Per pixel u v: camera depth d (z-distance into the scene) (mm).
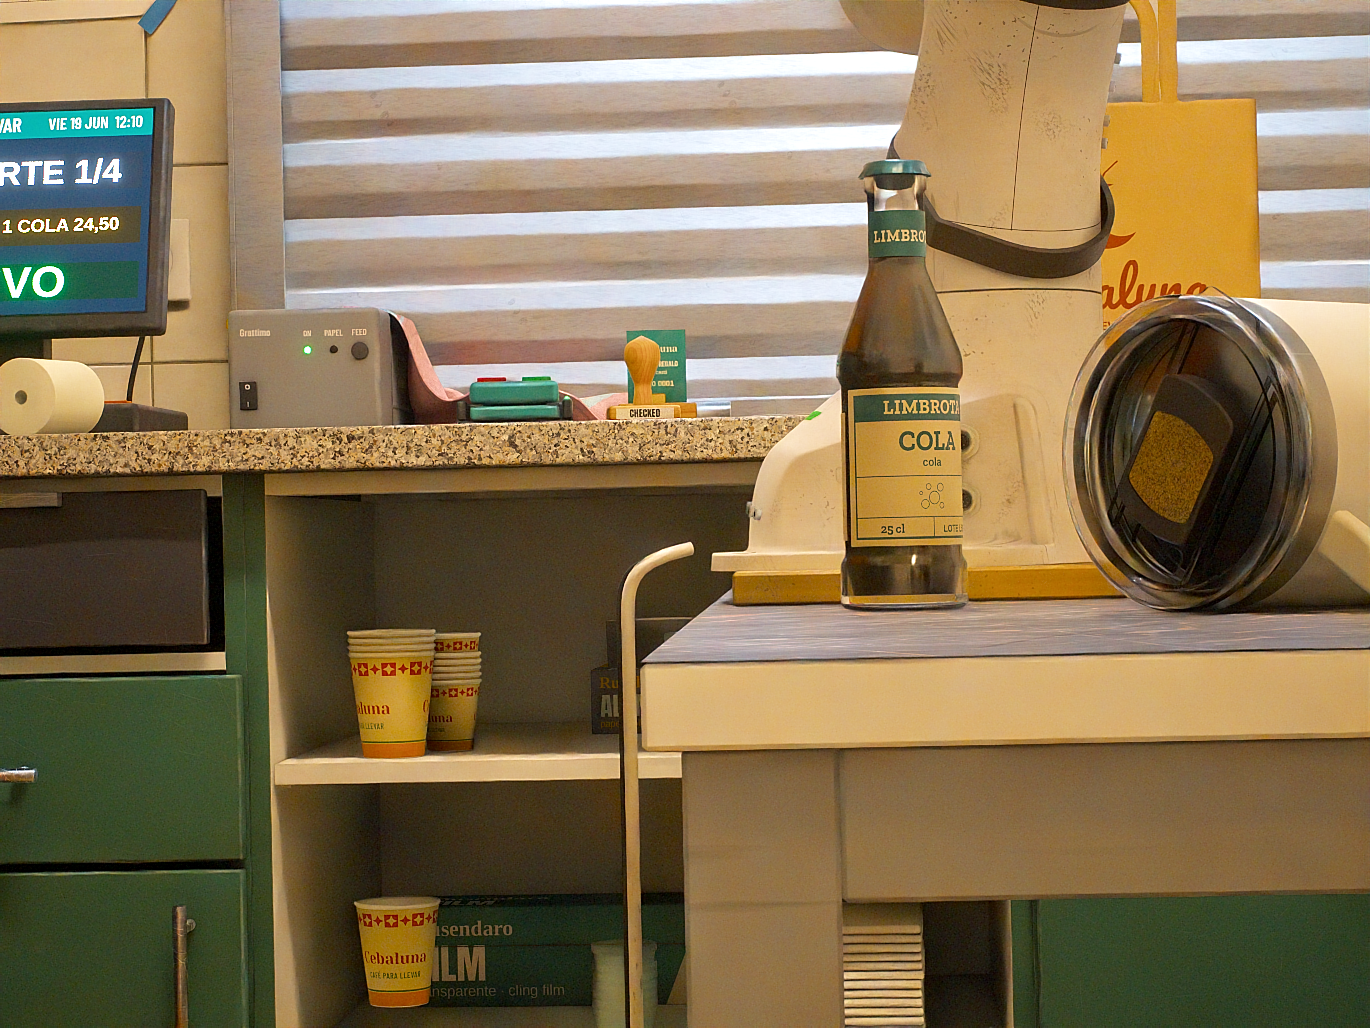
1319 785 806
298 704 2663
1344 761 805
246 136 3026
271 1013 2535
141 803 2524
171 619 2528
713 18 3025
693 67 3030
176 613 2528
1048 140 1545
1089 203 1568
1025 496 1529
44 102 2858
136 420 2702
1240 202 2688
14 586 2537
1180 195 2693
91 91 3125
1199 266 2691
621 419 2603
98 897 2526
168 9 3116
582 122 3035
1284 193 2983
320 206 3043
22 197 2833
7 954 2530
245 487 2541
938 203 1556
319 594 2775
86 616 2533
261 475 2540
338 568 2874
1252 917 2463
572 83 3034
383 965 2641
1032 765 808
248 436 2501
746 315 3002
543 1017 2817
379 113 3046
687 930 812
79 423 2606
